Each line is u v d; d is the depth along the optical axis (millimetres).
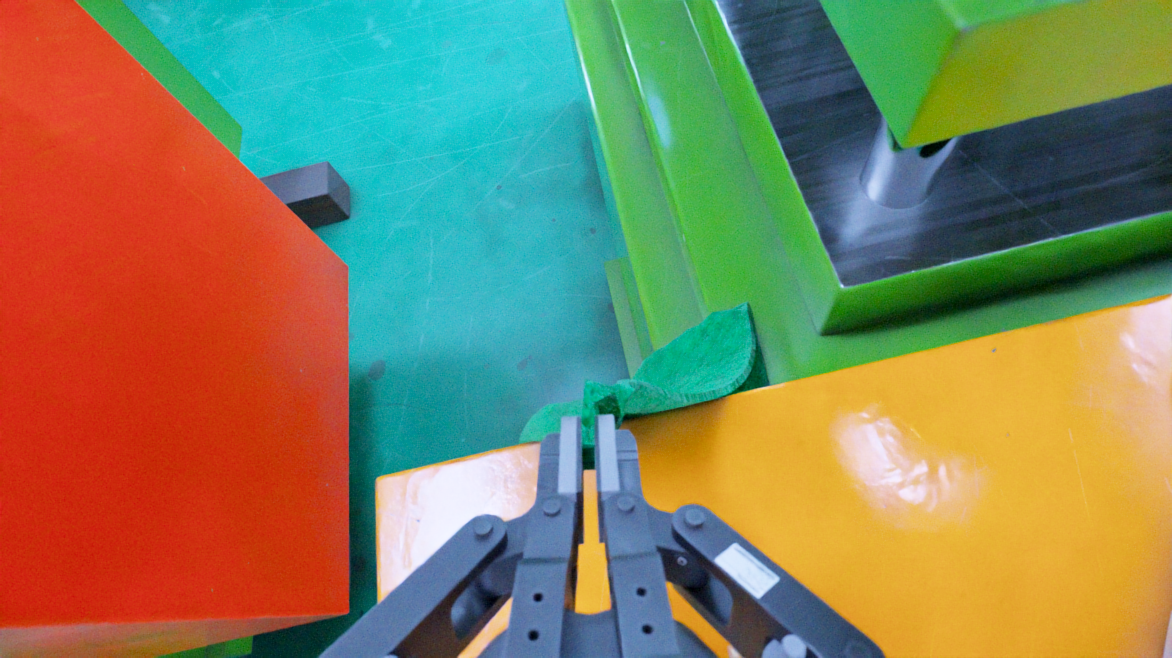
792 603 137
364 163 1498
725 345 360
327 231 1419
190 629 573
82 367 468
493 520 161
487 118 1507
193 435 565
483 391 1188
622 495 167
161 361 548
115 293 516
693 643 130
